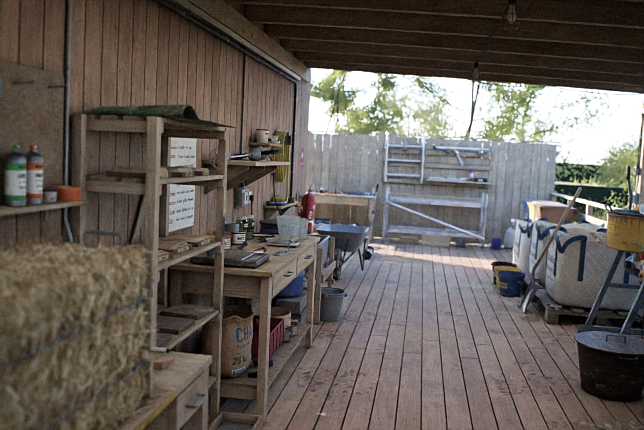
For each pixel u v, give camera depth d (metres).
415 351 4.922
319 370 4.375
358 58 6.313
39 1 2.187
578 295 5.990
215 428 3.263
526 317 6.117
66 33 2.362
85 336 1.522
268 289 3.361
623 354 3.916
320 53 6.368
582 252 5.946
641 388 4.040
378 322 5.747
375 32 5.091
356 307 6.285
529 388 4.234
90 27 2.540
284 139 5.742
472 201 11.147
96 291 1.557
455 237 11.166
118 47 2.787
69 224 2.483
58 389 1.405
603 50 4.830
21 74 2.089
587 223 7.678
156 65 3.193
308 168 11.905
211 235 3.914
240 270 3.350
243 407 3.673
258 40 4.902
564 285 6.038
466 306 6.548
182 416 2.069
